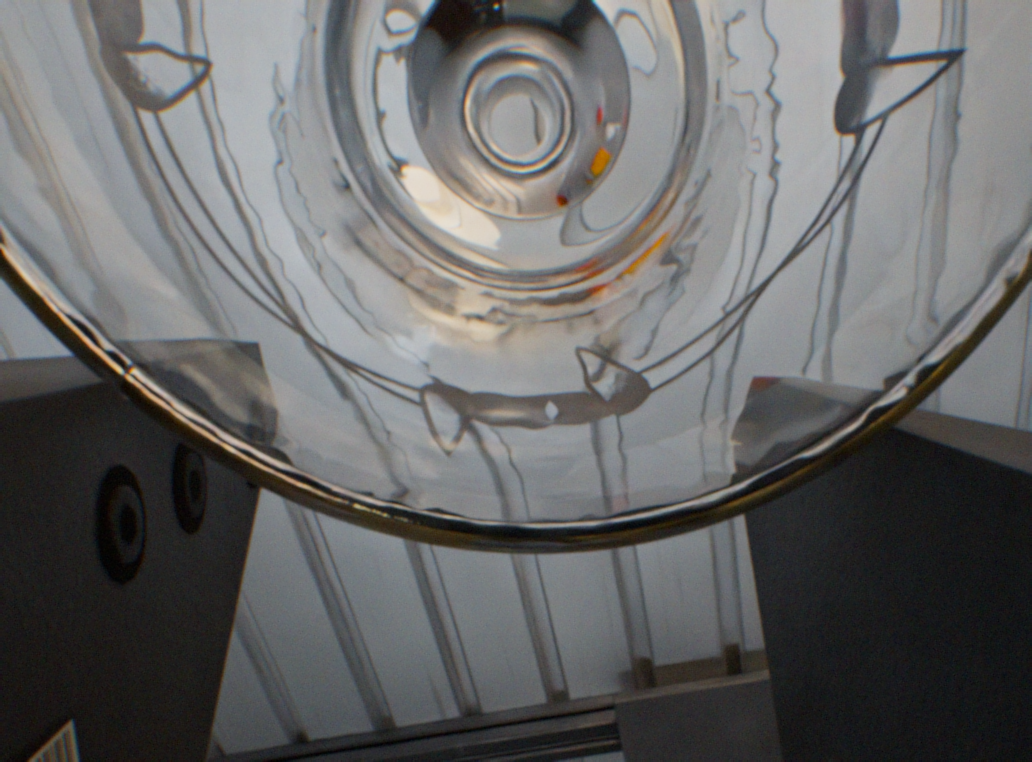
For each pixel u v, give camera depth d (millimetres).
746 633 408
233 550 91
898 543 66
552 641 420
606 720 408
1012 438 67
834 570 79
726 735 407
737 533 380
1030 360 357
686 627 405
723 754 413
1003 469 53
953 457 59
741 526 378
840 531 78
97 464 60
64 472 55
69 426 56
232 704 416
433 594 403
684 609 400
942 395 351
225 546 89
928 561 62
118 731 64
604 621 401
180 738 77
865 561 72
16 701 50
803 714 86
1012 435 69
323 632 397
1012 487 52
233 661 403
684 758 413
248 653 402
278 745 431
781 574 93
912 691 64
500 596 391
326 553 389
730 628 421
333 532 370
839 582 78
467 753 413
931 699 61
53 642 55
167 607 73
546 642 420
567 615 398
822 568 82
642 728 402
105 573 62
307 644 400
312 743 428
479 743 410
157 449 70
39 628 53
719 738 408
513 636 403
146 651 69
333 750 424
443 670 411
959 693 57
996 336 339
